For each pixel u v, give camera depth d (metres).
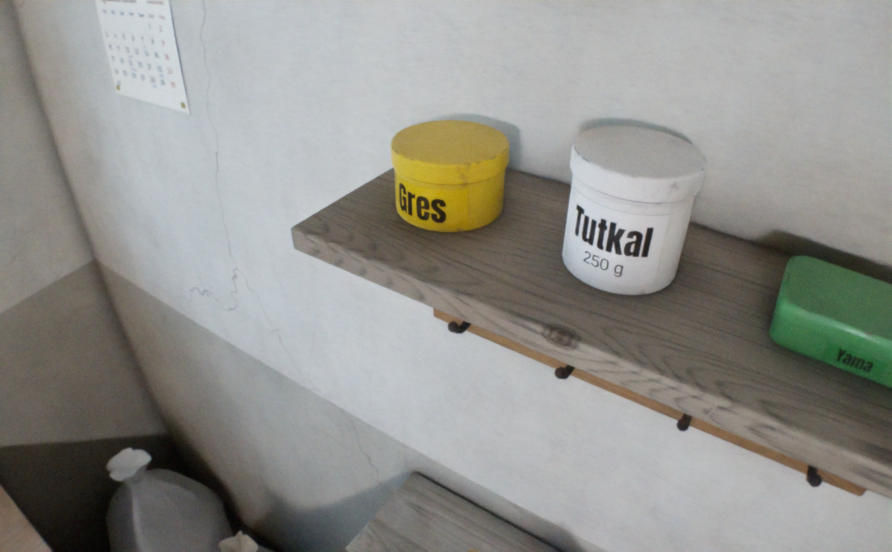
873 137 0.367
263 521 1.661
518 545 0.850
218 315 1.110
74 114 1.068
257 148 0.778
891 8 0.321
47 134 1.182
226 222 0.920
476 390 0.769
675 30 0.414
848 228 0.409
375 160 0.664
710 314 0.382
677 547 0.700
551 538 0.848
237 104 0.755
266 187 0.810
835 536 0.550
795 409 0.312
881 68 0.343
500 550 0.844
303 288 0.884
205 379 1.329
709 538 0.660
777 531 0.593
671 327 0.372
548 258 0.436
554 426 0.718
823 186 0.406
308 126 0.698
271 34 0.655
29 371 1.323
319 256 0.471
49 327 1.338
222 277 1.021
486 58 0.519
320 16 0.601
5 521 1.089
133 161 1.010
